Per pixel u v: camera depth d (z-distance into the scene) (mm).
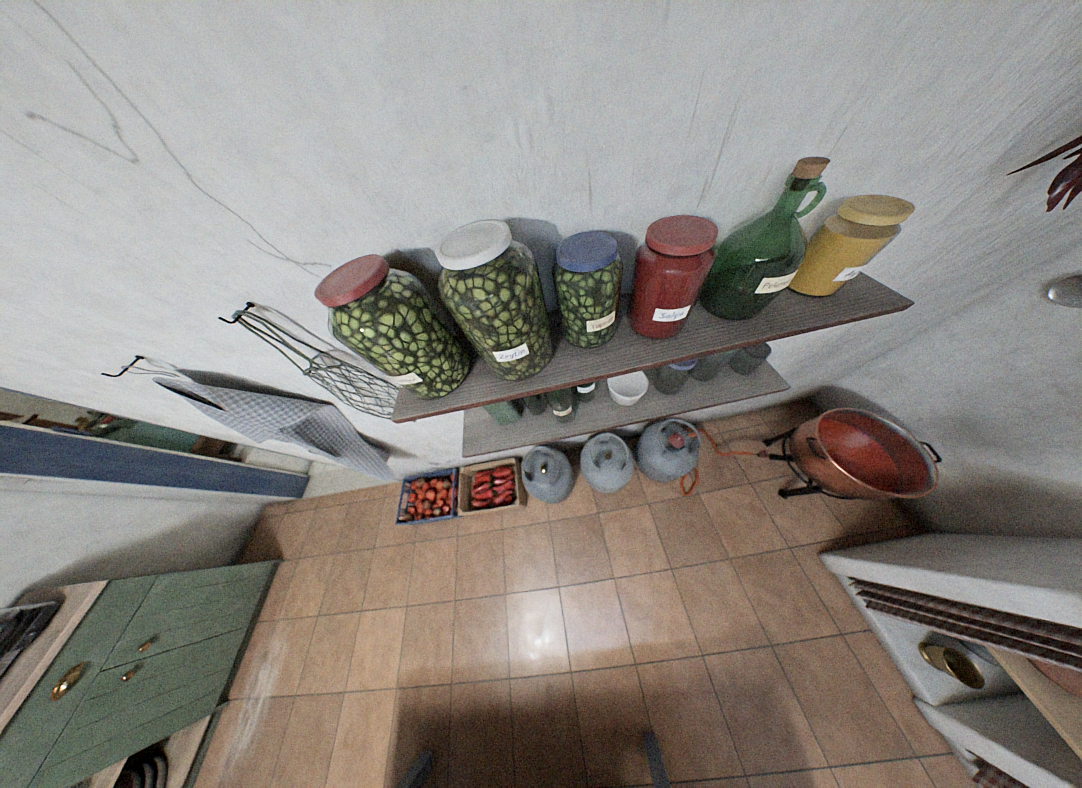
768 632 1056
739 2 253
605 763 939
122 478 1147
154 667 1067
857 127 363
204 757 1154
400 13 231
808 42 283
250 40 229
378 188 348
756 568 1187
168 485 1283
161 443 1337
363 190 347
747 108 329
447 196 371
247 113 268
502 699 1097
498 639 1225
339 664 1280
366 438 1087
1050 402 762
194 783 1107
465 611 1319
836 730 875
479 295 315
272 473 1773
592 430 744
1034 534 840
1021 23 290
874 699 896
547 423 788
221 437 896
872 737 850
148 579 1112
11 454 911
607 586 1267
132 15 208
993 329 840
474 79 275
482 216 402
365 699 1180
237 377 636
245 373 628
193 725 1169
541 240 452
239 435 903
